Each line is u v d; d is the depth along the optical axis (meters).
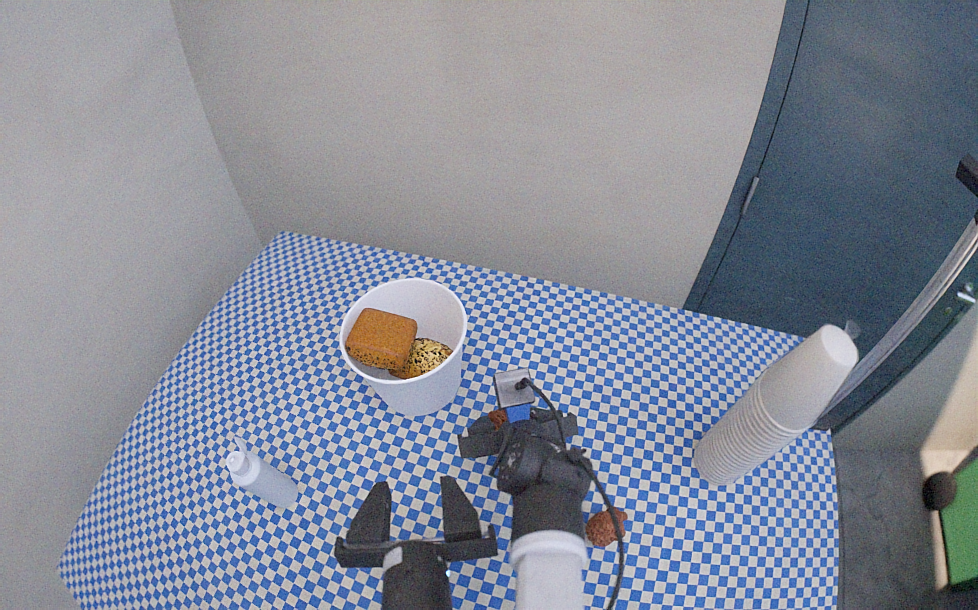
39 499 0.415
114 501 0.426
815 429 0.502
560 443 0.381
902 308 0.669
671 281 0.880
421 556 0.272
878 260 0.621
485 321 0.701
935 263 0.542
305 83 0.733
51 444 0.482
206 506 0.455
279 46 0.669
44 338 0.483
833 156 0.526
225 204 1.022
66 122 0.448
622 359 0.635
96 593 0.301
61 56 0.372
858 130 0.467
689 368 0.614
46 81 0.361
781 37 0.425
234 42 0.669
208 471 0.496
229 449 0.527
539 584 0.211
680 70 0.539
